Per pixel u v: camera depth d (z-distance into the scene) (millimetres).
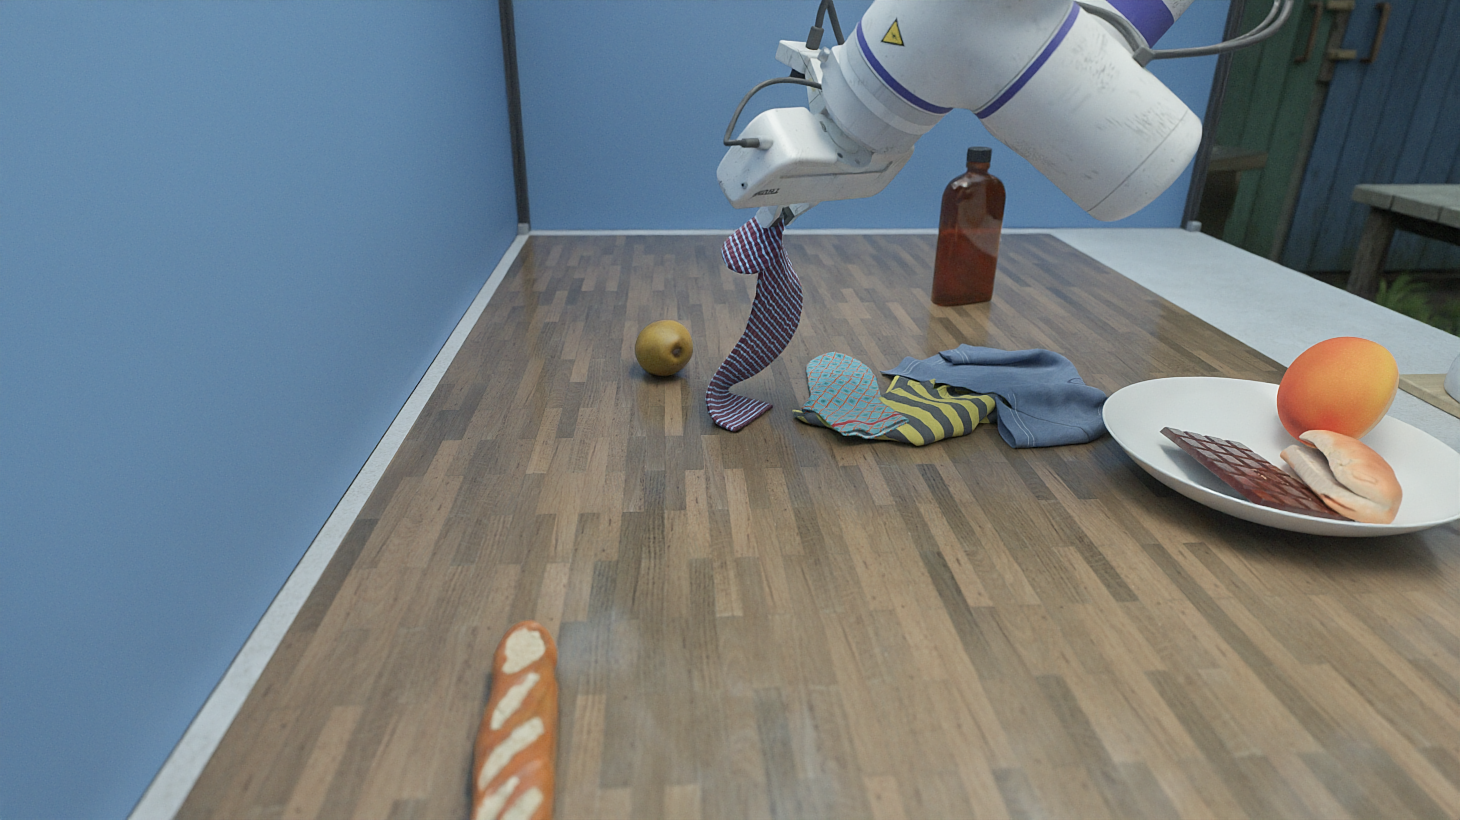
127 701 435
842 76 675
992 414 864
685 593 607
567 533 676
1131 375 994
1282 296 1295
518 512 703
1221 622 586
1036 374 960
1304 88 3544
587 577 623
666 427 852
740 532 680
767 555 652
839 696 517
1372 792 458
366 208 794
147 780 450
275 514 601
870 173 791
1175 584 625
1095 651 558
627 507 712
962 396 884
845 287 1303
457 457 788
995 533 684
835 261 1441
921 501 728
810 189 758
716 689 521
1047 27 602
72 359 400
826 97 690
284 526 615
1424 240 3875
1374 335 1138
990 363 1002
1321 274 3933
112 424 428
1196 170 1665
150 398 459
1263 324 1173
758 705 510
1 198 359
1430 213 2094
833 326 1137
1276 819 442
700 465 781
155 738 458
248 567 562
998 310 1210
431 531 675
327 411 695
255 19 585
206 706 504
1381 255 2306
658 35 1503
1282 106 3566
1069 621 585
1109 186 643
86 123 413
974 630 575
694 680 528
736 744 482
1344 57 3486
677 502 721
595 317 1158
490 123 1363
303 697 511
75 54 406
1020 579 628
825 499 729
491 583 615
